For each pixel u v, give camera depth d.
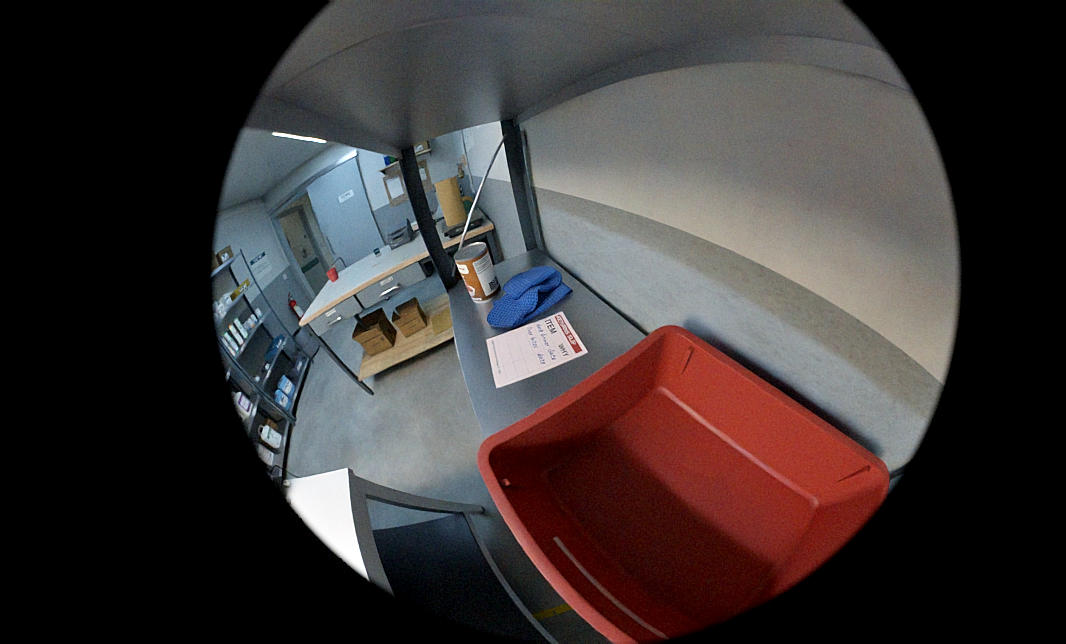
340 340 1.618
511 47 0.099
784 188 0.116
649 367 0.222
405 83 0.089
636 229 0.291
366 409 0.982
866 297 0.072
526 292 0.428
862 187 0.058
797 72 0.059
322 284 2.523
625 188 0.274
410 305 1.533
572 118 0.294
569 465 0.182
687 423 0.205
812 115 0.069
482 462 0.117
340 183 1.629
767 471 0.121
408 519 0.420
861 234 0.069
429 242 0.454
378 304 2.245
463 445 0.931
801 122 0.079
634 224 0.290
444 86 0.130
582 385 0.177
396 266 1.006
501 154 0.673
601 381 0.179
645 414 0.227
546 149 0.402
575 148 0.324
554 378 0.290
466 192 2.782
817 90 0.055
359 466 0.569
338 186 1.622
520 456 0.152
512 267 0.561
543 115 0.356
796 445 0.101
